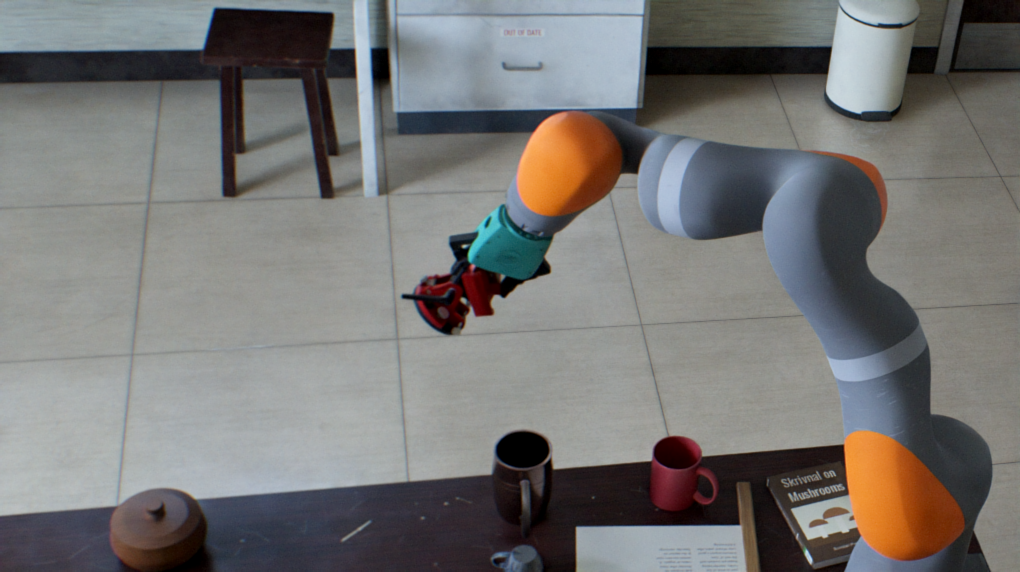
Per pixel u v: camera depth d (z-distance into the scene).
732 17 4.959
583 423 3.784
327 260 4.059
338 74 4.674
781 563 2.590
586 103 4.587
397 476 3.551
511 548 2.510
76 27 4.343
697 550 2.569
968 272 4.515
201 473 3.451
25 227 3.945
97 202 4.067
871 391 2.135
